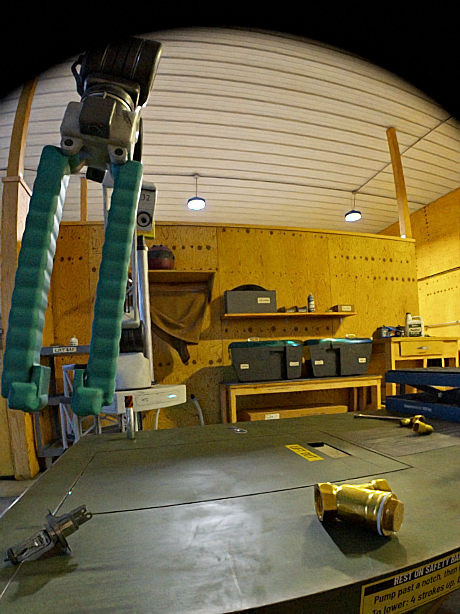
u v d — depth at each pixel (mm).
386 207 5617
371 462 511
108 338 298
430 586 247
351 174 4537
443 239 5175
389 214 5916
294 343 2732
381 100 2919
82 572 258
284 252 3109
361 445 615
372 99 2924
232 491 430
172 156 3998
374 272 3331
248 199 5328
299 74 2651
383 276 3356
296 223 6346
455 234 4909
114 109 273
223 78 2726
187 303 2789
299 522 334
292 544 293
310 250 3166
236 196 5207
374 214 5931
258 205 5563
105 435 835
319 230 3168
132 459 604
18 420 1973
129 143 298
